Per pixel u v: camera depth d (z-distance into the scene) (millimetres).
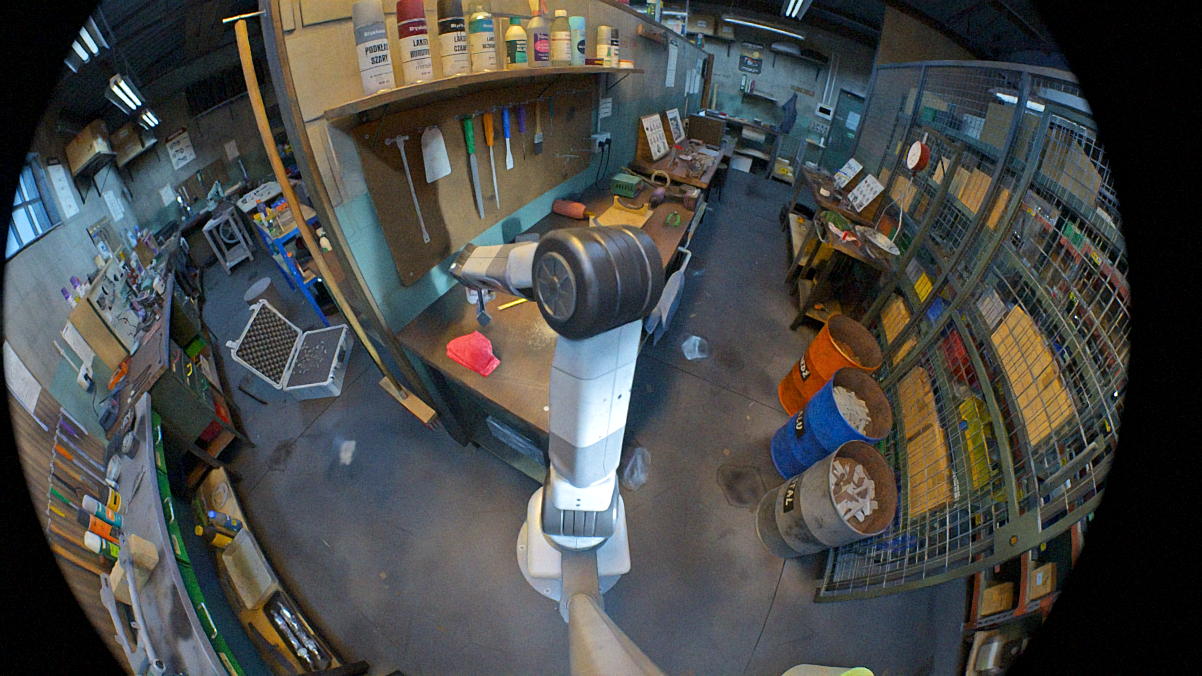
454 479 1367
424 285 912
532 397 727
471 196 919
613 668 89
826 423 1027
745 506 1228
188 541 580
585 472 356
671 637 840
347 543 1064
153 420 595
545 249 273
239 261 2797
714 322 2116
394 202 688
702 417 1600
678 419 1599
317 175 496
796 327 2022
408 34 418
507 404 712
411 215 752
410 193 720
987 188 481
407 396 1053
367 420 1563
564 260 252
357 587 922
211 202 2225
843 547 923
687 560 1082
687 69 2525
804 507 859
